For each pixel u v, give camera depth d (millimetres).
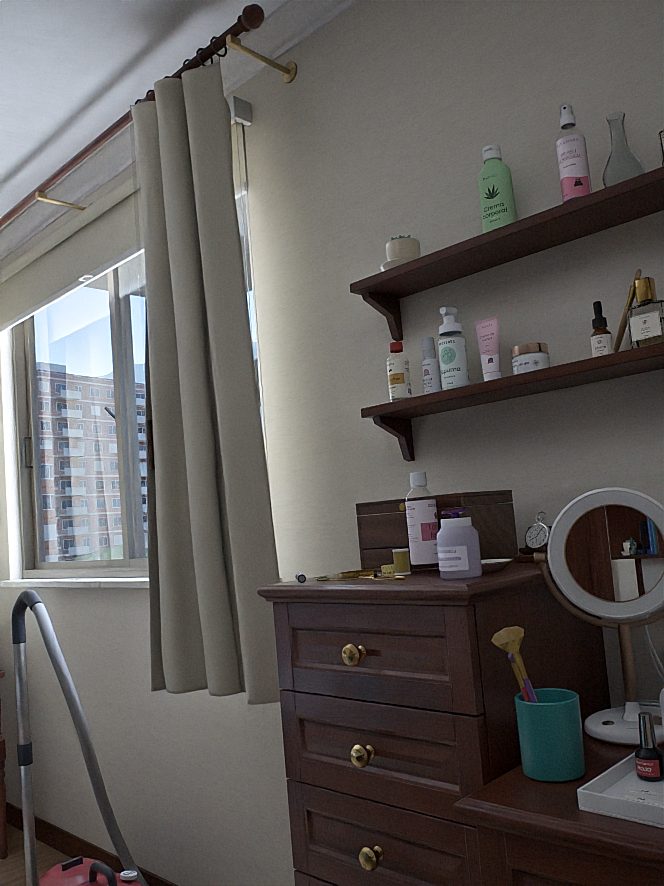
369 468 1666
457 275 1480
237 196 1967
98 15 1776
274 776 1875
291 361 1846
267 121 1919
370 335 1668
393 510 1339
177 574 1800
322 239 1776
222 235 1725
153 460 1879
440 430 1534
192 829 2114
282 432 1866
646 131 1246
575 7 1335
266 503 1651
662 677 1136
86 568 2649
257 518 1650
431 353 1475
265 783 1898
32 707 2831
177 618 1783
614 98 1285
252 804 1933
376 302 1552
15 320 2908
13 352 3097
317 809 1201
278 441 1876
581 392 1323
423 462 1563
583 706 1206
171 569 1795
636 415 1255
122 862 2231
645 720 878
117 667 2402
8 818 2953
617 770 880
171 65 1997
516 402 1413
